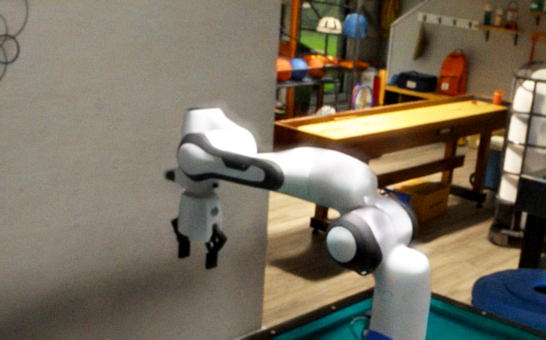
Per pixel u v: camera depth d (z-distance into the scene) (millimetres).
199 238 1984
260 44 3758
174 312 3816
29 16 2886
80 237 3305
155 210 3561
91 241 3351
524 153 5993
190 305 3882
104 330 3531
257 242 4116
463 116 6395
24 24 2831
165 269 3699
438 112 6619
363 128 5802
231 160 1752
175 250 3713
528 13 8657
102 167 3292
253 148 1880
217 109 1901
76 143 3171
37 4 2896
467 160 8680
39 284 3221
